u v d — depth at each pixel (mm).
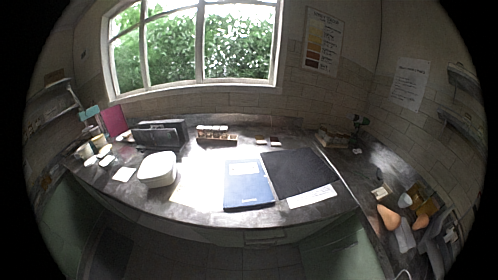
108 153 374
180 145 479
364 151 606
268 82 716
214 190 337
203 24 454
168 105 671
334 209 283
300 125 811
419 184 188
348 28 398
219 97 684
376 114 620
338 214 275
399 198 230
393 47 300
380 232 172
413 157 312
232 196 308
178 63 1340
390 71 408
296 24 436
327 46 489
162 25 855
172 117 710
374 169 441
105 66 368
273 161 482
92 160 277
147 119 690
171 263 480
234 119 761
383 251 120
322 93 687
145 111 666
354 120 626
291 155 526
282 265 595
